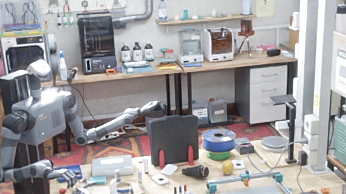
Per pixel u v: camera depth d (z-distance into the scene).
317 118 2.570
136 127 5.332
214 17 5.199
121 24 5.062
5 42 4.378
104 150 4.842
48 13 4.933
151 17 5.175
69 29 5.028
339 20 2.727
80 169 2.783
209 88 5.574
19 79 2.952
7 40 4.376
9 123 2.728
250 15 5.220
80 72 4.844
